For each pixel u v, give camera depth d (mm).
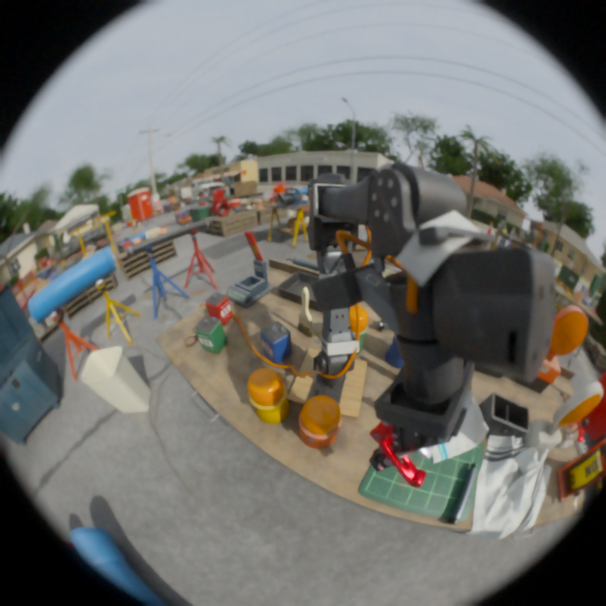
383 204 123
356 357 575
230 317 694
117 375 788
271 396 338
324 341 393
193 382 470
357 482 288
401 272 165
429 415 115
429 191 97
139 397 967
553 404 282
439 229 81
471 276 73
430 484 253
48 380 590
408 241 105
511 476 181
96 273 1139
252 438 367
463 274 78
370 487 274
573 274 2005
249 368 531
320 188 299
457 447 307
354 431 389
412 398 144
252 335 639
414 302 115
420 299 120
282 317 720
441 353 118
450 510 183
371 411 430
